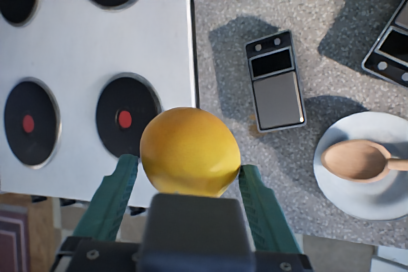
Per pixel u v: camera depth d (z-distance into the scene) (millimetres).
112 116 630
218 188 221
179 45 553
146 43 587
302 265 144
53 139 722
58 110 716
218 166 216
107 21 631
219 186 221
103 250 127
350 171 407
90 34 656
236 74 506
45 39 725
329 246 1358
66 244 140
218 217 114
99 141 664
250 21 489
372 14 410
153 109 579
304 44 452
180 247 98
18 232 2467
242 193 224
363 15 415
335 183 429
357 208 417
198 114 226
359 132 413
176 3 550
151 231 104
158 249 96
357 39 420
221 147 218
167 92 571
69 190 719
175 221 109
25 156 776
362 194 419
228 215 116
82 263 120
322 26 440
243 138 507
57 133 719
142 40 592
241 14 496
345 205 423
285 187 478
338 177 430
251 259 97
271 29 474
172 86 565
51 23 711
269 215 179
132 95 601
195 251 97
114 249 128
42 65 736
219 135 221
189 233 104
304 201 466
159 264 95
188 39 544
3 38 801
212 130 220
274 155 484
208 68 530
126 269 119
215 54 522
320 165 435
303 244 1411
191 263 95
